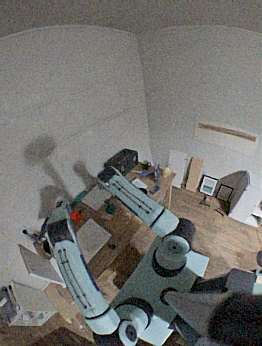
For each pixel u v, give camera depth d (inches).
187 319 3.30
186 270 19.05
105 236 37.23
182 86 49.87
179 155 77.48
